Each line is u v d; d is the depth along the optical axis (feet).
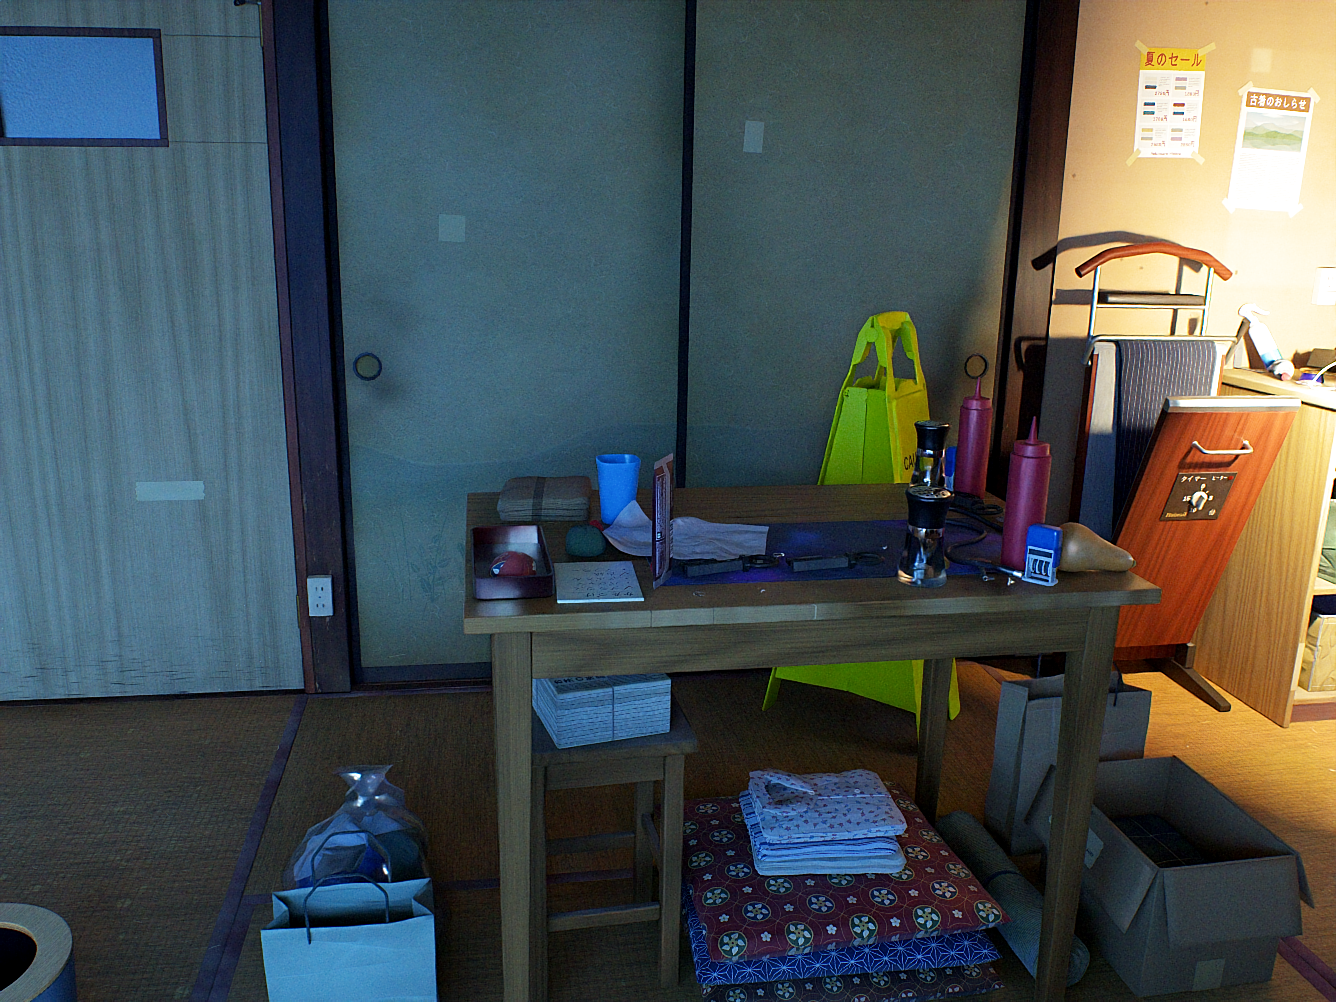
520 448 8.843
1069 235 8.983
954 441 9.321
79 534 8.310
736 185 8.478
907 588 4.633
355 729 8.292
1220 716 8.753
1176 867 5.342
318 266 8.056
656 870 6.576
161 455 8.264
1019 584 4.708
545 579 4.409
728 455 9.024
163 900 6.163
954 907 5.394
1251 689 8.901
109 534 8.348
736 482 9.095
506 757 4.506
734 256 8.616
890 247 8.801
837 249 8.735
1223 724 8.613
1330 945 5.925
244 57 7.662
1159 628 9.085
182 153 7.755
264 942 4.616
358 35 7.873
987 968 5.550
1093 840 5.804
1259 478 8.257
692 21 8.113
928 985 5.424
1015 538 4.843
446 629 9.129
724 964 5.267
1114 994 5.551
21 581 8.327
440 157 8.181
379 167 8.128
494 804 7.288
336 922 4.994
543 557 4.874
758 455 9.066
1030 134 8.674
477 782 7.566
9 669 8.481
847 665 8.361
